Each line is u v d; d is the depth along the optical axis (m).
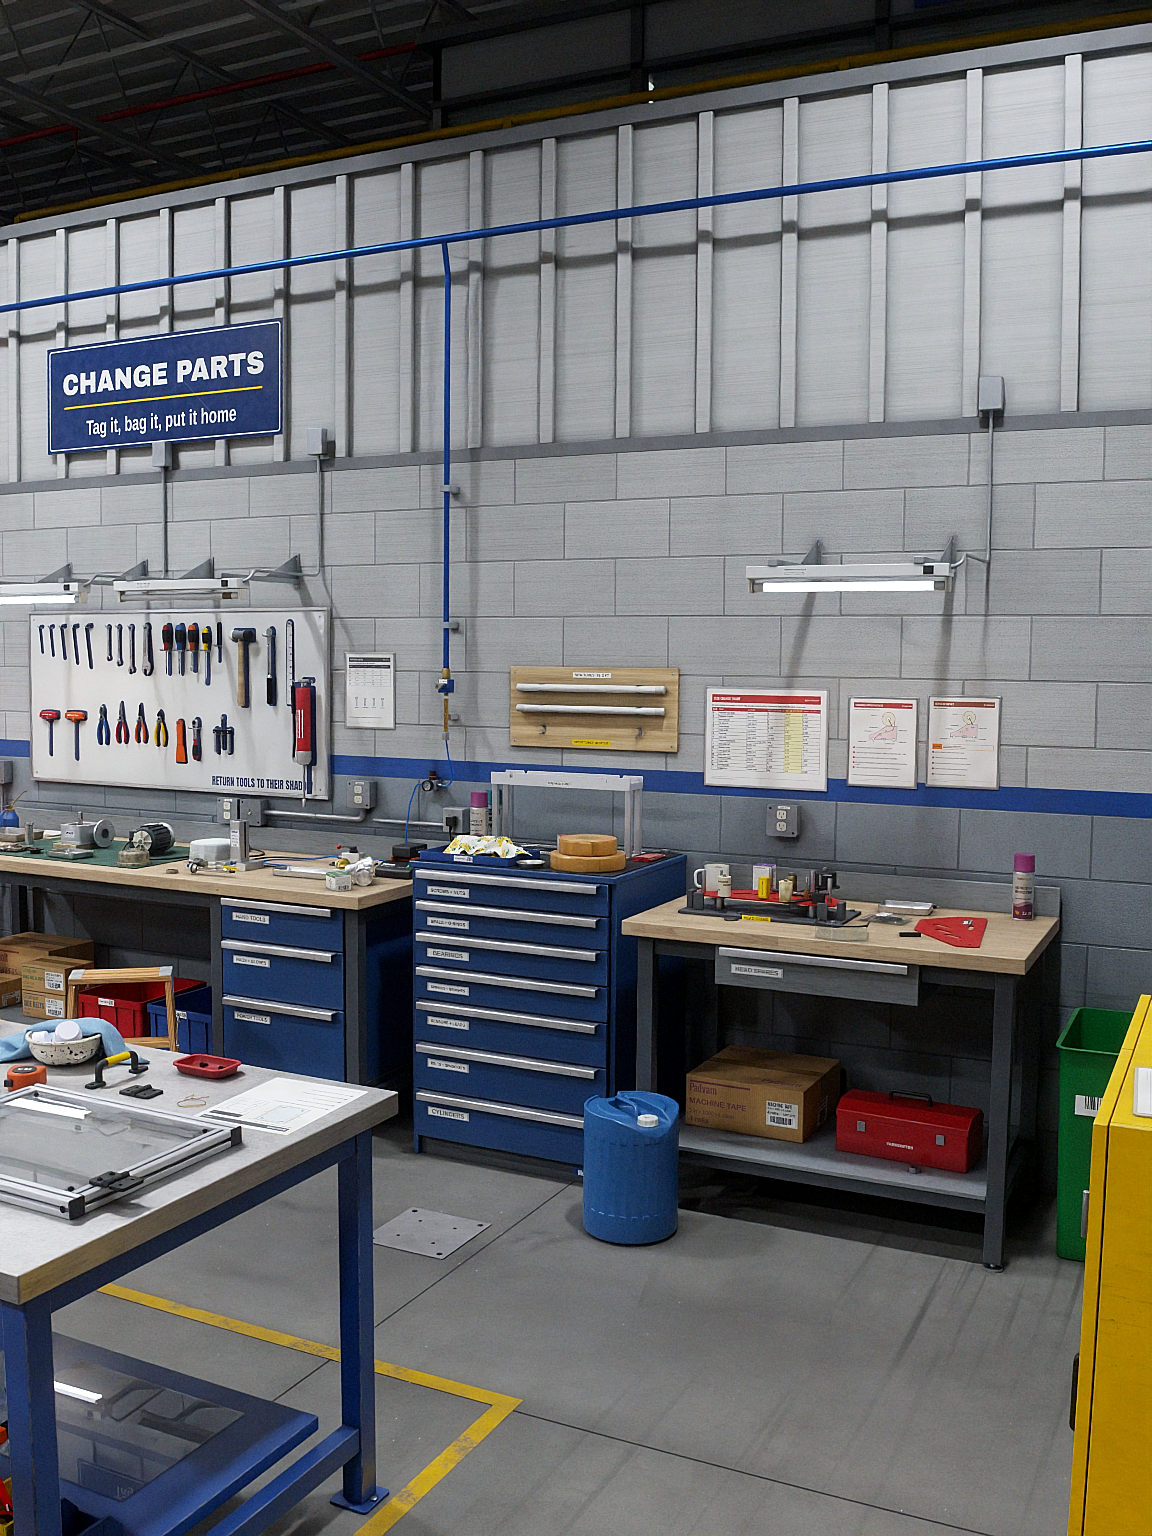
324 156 6.458
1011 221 4.301
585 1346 3.420
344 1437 2.695
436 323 5.234
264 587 5.632
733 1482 2.840
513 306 5.087
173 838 5.539
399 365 5.318
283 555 5.579
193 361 5.723
